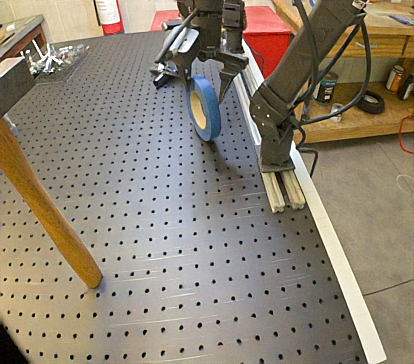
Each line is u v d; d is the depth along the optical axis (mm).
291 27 1505
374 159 1848
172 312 320
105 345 287
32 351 265
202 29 403
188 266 366
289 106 384
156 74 792
